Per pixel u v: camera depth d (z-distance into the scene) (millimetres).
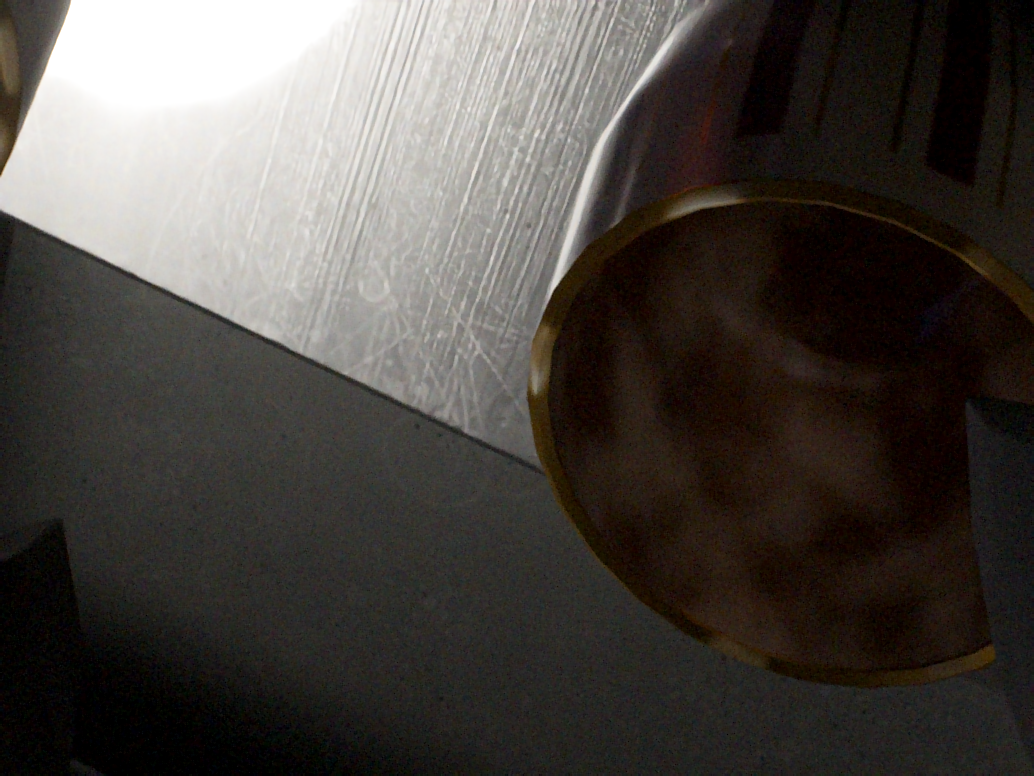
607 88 467
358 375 522
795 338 468
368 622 987
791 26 404
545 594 956
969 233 384
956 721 944
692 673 962
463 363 513
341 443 936
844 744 965
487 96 474
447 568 960
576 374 435
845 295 467
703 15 421
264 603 995
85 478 978
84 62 492
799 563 452
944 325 463
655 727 984
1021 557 213
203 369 931
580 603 955
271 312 517
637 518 444
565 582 950
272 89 485
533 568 950
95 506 986
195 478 964
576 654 971
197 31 481
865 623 445
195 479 964
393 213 495
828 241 463
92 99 497
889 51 399
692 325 462
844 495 459
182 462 961
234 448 950
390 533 957
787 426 464
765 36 405
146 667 1033
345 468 943
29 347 945
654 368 455
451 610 973
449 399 520
